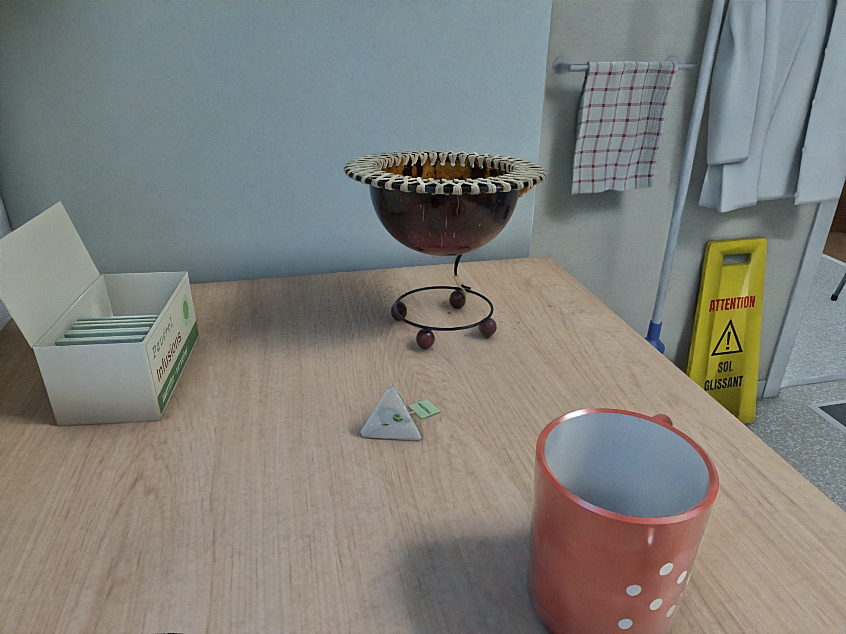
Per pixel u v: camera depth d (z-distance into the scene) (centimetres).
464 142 71.9
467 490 40.1
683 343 194.7
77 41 58.9
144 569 34.2
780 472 42.0
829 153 161.3
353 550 35.6
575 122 154.4
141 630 30.9
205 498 39.3
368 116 68.1
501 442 44.7
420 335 55.9
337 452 43.5
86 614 31.7
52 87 60.1
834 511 38.7
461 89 69.2
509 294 68.2
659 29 149.0
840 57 152.1
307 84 65.3
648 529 25.2
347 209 72.2
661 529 25.2
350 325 61.1
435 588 33.3
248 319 62.1
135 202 66.4
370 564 34.7
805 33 147.7
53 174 63.4
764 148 162.5
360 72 66.0
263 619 31.5
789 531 37.2
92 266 53.8
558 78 148.5
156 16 59.5
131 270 69.5
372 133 69.1
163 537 36.3
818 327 261.3
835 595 33.1
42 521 37.4
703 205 164.1
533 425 46.5
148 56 60.8
